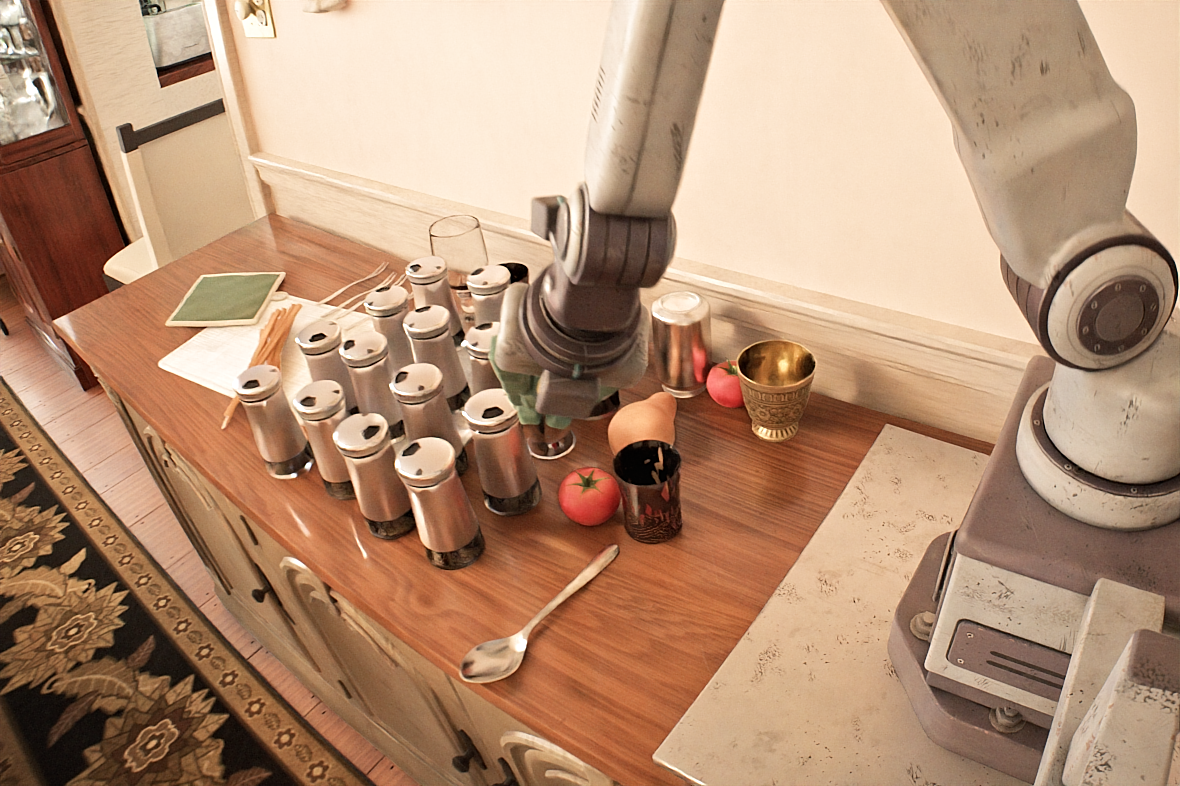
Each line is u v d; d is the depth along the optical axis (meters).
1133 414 0.354
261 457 0.781
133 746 1.117
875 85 0.702
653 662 0.560
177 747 1.118
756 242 0.853
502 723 0.667
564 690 0.537
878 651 0.541
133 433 1.149
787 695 0.513
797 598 0.596
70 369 2.100
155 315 1.069
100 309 1.090
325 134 1.237
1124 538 0.368
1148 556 0.354
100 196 2.074
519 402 0.518
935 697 0.456
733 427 0.820
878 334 0.785
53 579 1.439
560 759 0.625
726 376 0.830
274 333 0.951
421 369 0.724
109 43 1.911
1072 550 0.367
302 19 1.143
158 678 1.236
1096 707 0.245
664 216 0.347
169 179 1.663
